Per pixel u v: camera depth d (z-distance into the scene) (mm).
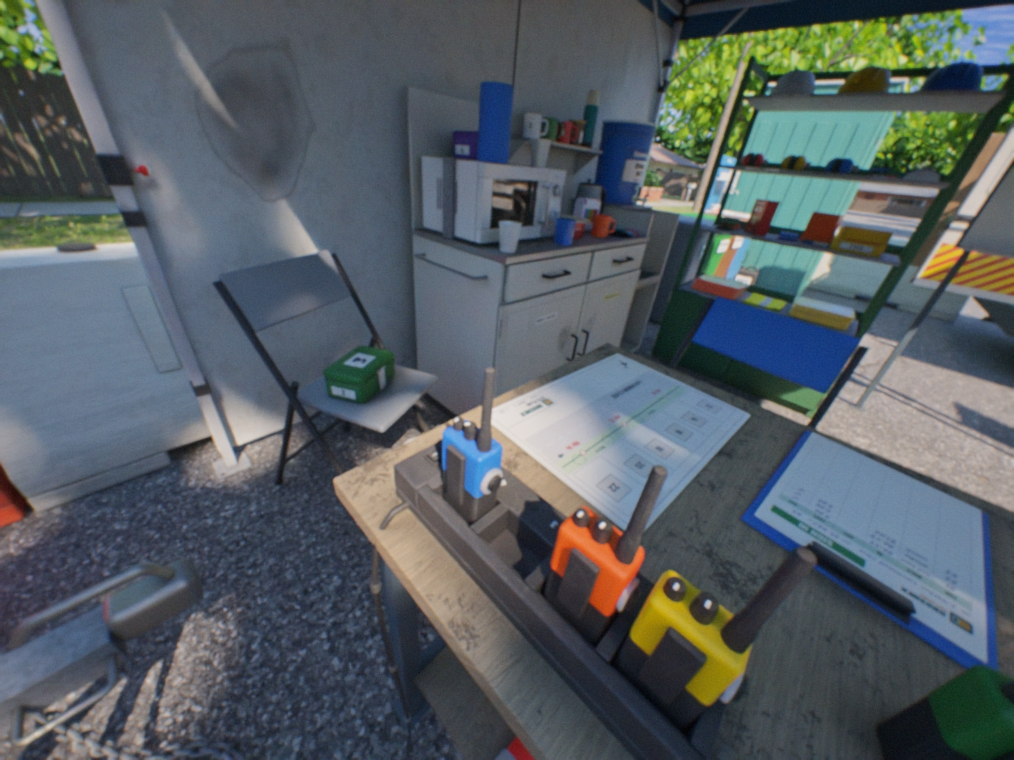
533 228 1465
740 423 651
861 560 421
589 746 268
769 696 304
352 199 1368
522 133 1713
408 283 1693
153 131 943
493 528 376
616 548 254
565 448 551
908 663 334
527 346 1508
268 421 1492
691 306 2349
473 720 690
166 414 1338
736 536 442
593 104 1843
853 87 1669
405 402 1143
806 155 3840
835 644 344
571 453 542
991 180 2680
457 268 1395
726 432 623
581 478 500
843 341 969
